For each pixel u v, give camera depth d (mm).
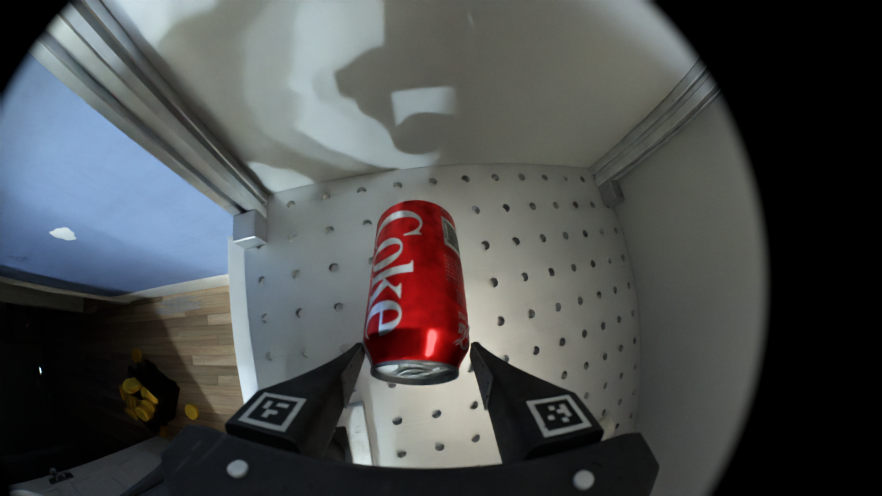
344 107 206
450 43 131
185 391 1200
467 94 192
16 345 901
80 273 620
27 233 222
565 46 99
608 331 274
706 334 100
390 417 290
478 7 90
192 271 946
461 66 156
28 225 205
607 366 266
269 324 317
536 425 55
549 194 313
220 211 515
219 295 1261
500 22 99
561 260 298
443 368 127
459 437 278
